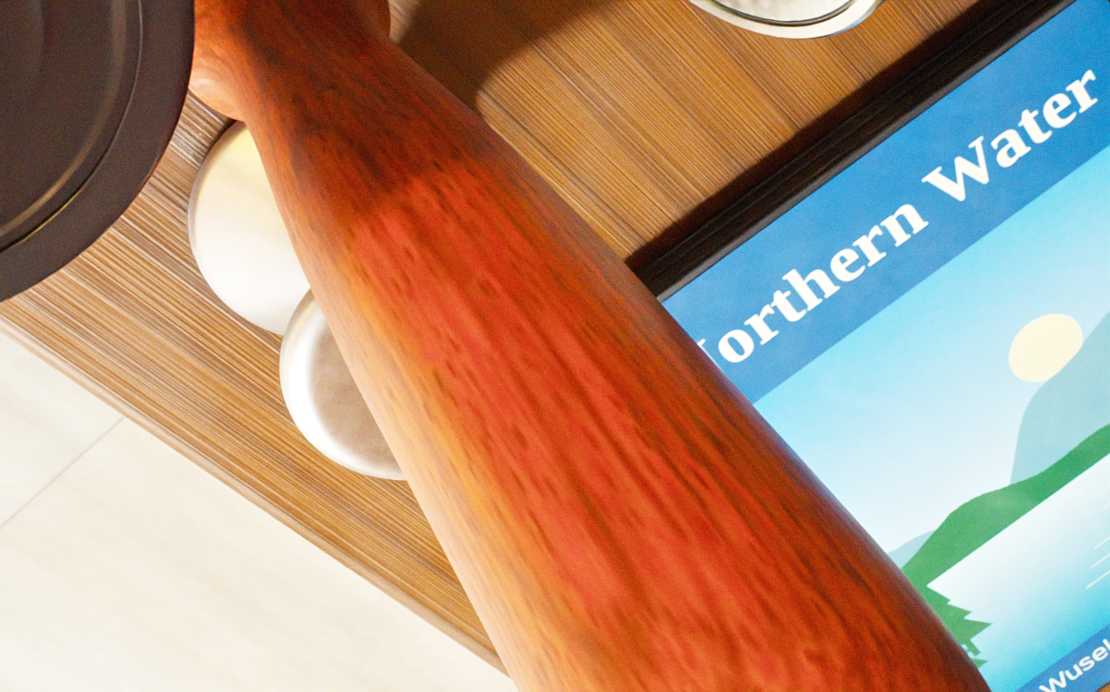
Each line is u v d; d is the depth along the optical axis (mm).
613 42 374
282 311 363
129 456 1079
